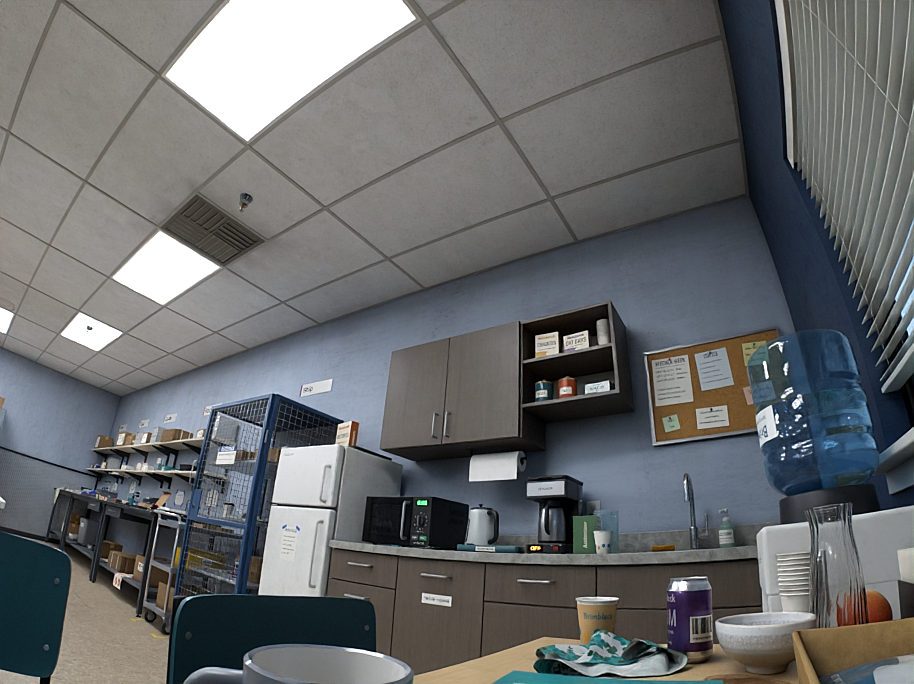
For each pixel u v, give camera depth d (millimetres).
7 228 2779
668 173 2235
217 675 169
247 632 579
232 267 3289
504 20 1584
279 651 200
